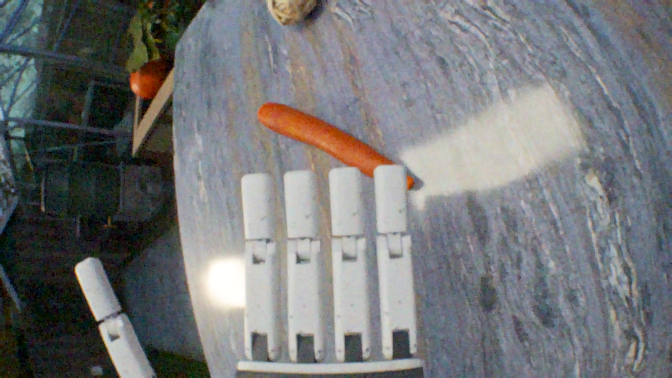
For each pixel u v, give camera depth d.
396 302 0.118
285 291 0.280
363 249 0.129
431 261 0.192
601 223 0.122
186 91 0.480
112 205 2.109
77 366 2.654
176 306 2.168
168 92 0.962
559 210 0.141
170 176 2.326
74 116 1.862
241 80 0.358
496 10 0.165
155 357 2.561
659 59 0.086
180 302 2.108
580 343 0.119
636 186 0.106
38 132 3.196
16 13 1.203
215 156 0.383
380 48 0.228
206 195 0.392
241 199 0.335
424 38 0.203
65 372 2.451
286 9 0.262
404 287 0.120
